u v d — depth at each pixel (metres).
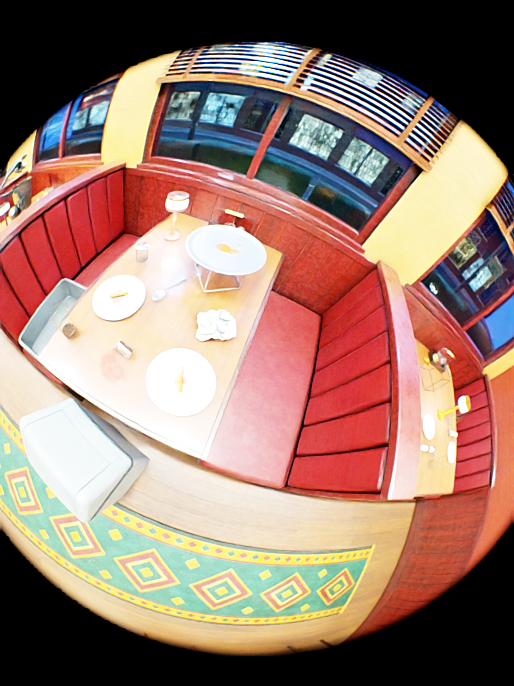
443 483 0.871
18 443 0.742
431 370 1.299
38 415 0.427
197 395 0.705
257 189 0.957
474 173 0.326
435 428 1.049
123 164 0.818
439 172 0.473
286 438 1.046
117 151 0.748
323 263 1.202
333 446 0.790
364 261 1.083
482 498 0.743
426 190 0.597
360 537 1.235
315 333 1.427
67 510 0.722
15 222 0.383
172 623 0.421
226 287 0.965
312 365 1.306
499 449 0.858
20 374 0.961
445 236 0.730
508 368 1.069
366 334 0.943
